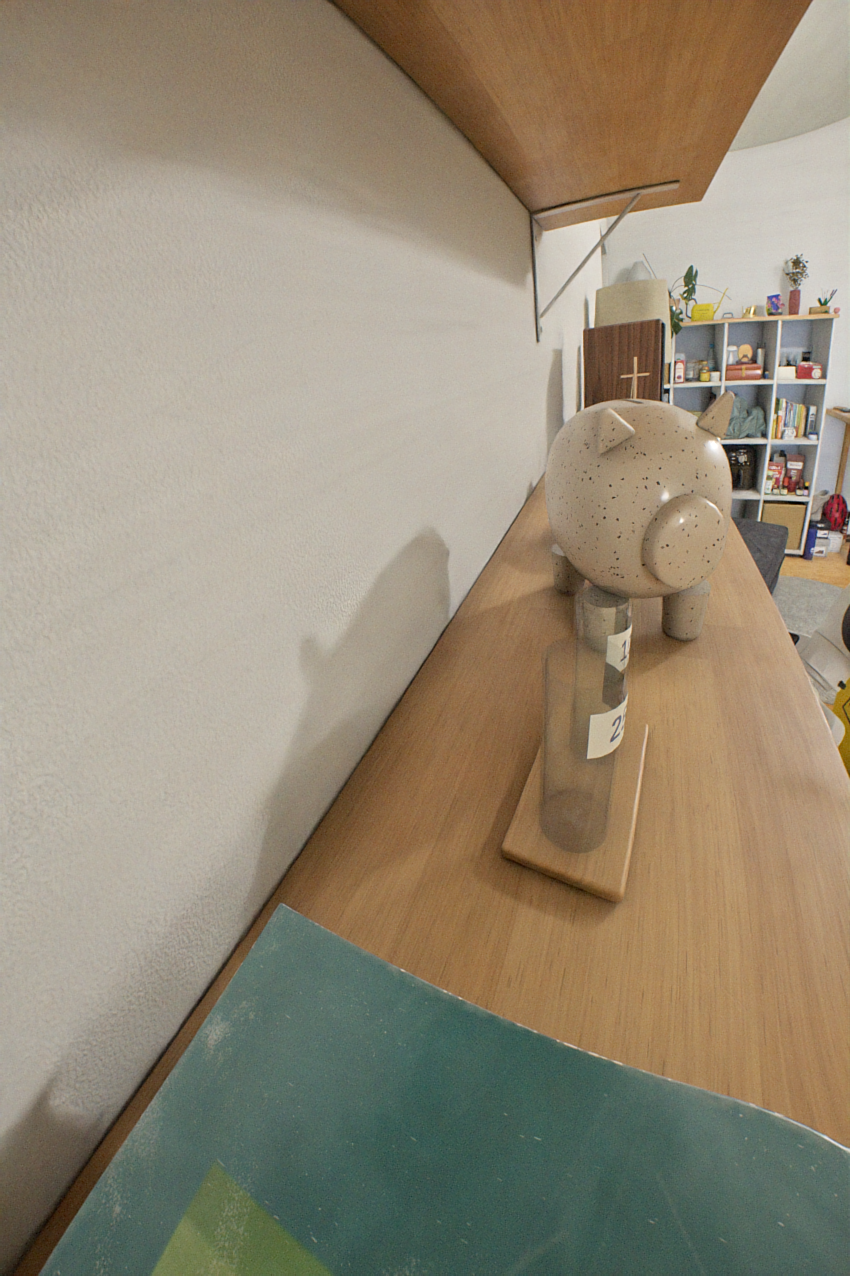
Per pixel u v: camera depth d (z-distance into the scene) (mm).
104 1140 104
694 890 138
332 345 187
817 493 2683
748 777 169
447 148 280
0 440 84
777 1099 85
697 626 249
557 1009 121
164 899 130
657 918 135
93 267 96
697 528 193
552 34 192
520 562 403
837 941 108
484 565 415
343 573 209
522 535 460
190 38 106
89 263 95
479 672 275
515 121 287
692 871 144
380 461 231
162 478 122
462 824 186
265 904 174
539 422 626
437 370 289
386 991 86
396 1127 65
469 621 330
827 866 127
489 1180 57
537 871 161
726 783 170
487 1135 62
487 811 189
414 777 214
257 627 161
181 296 120
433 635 314
